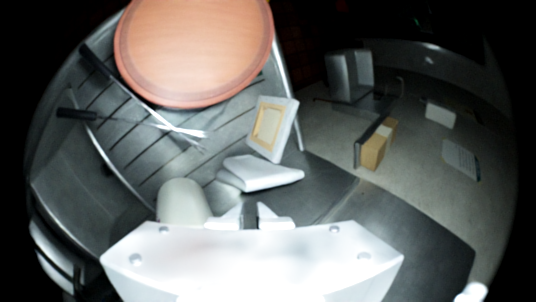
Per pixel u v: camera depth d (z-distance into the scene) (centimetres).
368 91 80.7
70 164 26.1
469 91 54.4
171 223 23.8
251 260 5.1
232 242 6.3
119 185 48.0
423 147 43.4
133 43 8.6
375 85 103.0
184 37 12.0
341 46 161.0
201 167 41.4
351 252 5.2
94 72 13.6
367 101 73.0
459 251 13.0
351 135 63.8
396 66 142.7
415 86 86.6
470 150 27.7
